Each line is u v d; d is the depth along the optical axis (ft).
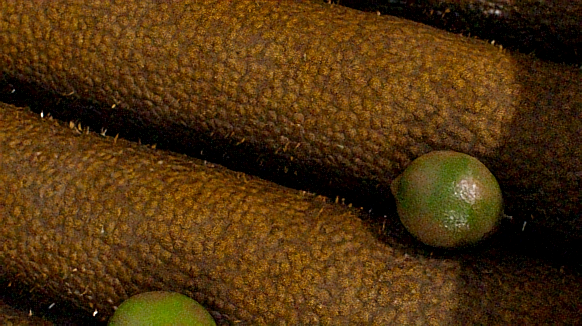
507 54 1.808
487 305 1.595
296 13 1.863
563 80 1.737
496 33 1.937
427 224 1.606
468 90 1.731
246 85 1.827
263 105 1.825
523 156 1.693
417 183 1.612
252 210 1.735
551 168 1.679
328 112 1.789
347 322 1.628
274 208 1.741
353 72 1.779
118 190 1.771
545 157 1.681
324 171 1.858
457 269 1.644
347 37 1.817
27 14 1.949
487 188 1.599
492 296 1.605
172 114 1.904
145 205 1.747
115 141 1.879
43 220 1.779
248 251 1.690
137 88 1.907
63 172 1.801
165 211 1.736
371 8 2.024
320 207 1.770
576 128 1.674
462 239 1.605
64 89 1.981
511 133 1.699
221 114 1.864
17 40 1.964
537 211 1.721
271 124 1.837
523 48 1.945
